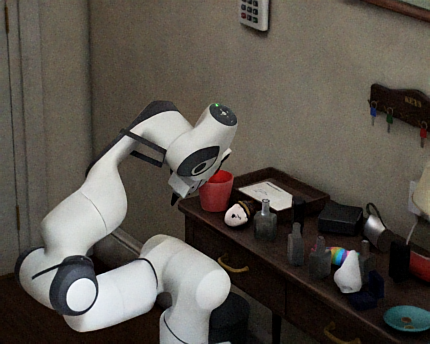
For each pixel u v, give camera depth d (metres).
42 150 4.645
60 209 2.396
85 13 4.584
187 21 4.018
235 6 3.768
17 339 4.308
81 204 2.396
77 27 4.583
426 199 2.762
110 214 2.413
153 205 4.478
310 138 3.588
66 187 4.788
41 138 4.625
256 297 3.279
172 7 4.078
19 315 4.469
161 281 2.612
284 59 3.613
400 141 3.256
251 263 3.257
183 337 2.633
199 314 2.589
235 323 3.854
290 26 3.555
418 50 3.123
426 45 3.095
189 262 2.565
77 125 4.725
